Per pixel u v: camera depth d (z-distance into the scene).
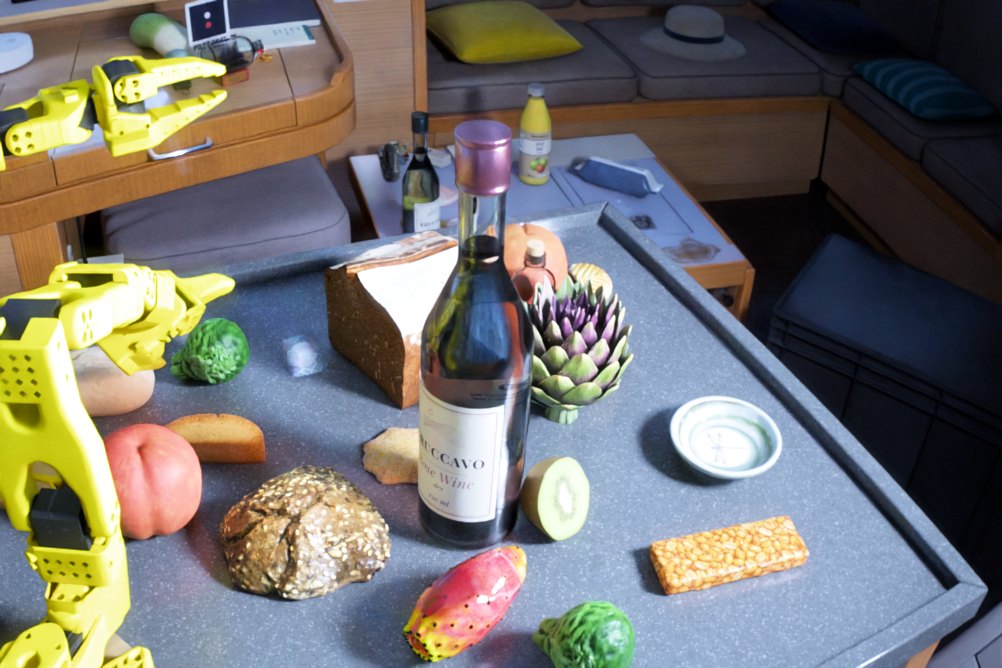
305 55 1.977
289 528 0.706
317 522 0.708
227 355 0.875
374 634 0.667
